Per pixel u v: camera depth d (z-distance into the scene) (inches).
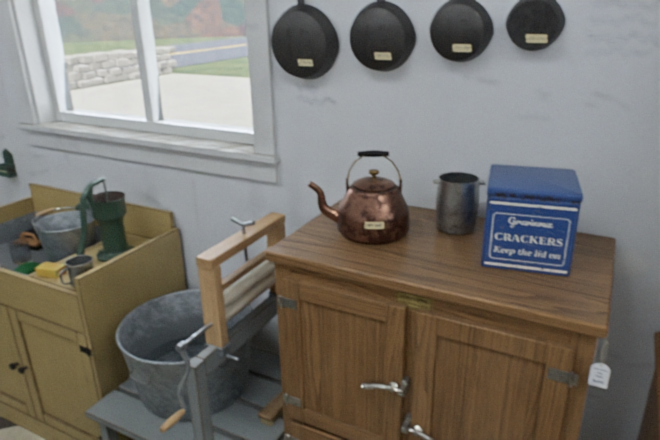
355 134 68.74
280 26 65.92
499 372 47.90
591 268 51.08
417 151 65.62
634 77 52.65
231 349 66.21
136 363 69.71
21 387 91.35
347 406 57.91
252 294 68.17
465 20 56.07
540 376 46.17
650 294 58.65
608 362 63.34
